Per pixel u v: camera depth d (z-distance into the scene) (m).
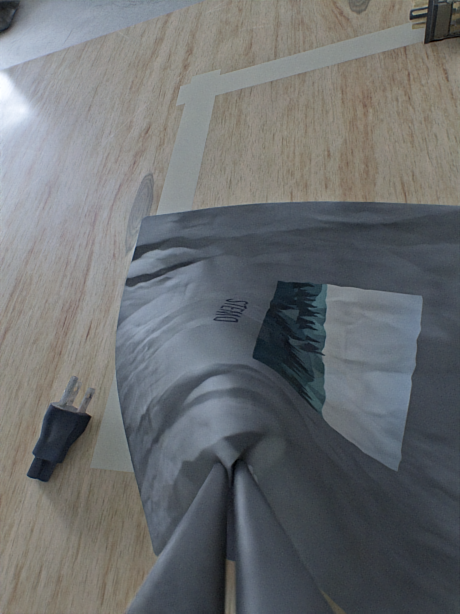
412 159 0.286
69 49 0.579
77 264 0.346
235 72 0.413
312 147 0.324
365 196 0.284
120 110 0.450
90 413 0.269
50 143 0.464
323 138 0.325
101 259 0.340
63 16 2.891
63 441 0.251
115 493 0.237
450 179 0.268
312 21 0.414
